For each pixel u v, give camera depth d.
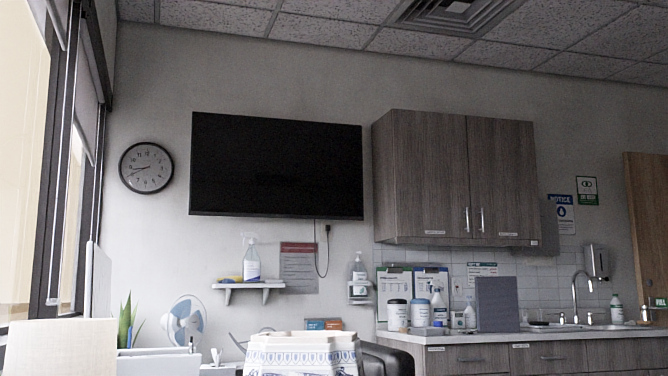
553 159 3.840
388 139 3.206
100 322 0.911
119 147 3.014
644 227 3.730
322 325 3.135
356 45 3.467
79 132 2.294
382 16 3.112
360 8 3.023
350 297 3.218
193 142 3.005
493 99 3.784
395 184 3.091
